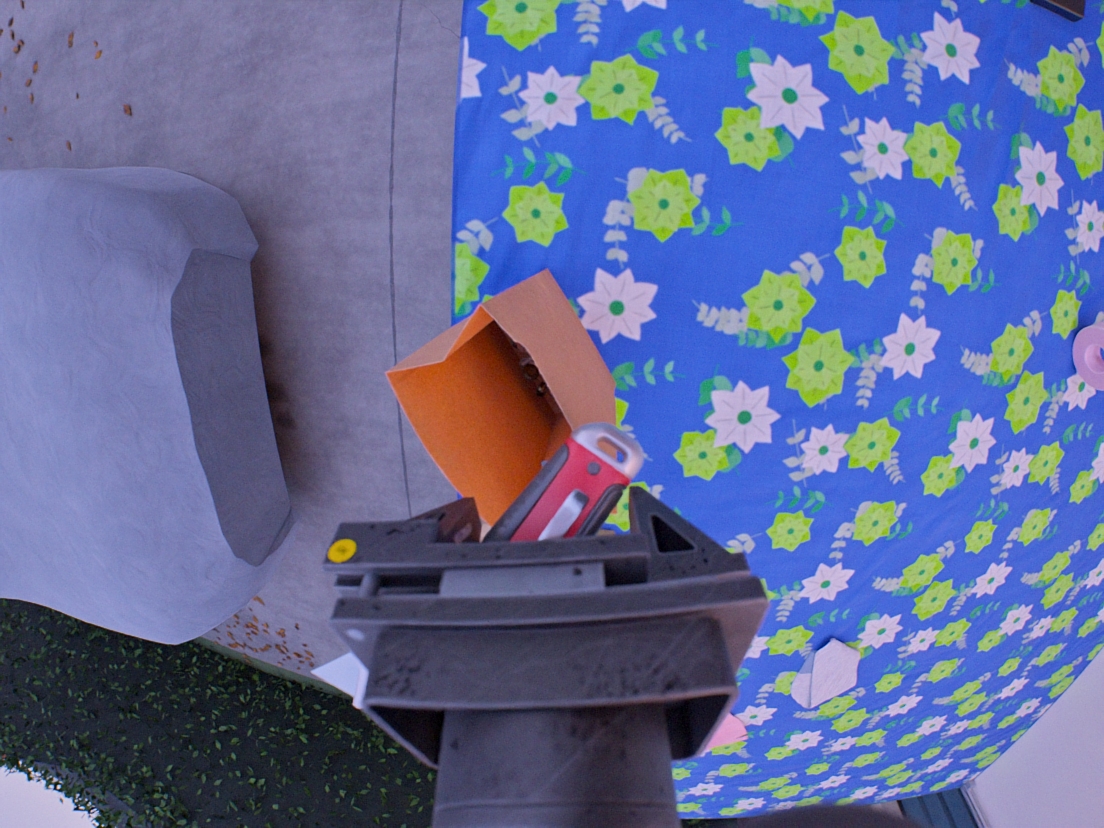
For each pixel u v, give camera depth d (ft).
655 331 1.221
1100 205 0.826
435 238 4.013
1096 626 1.491
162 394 2.692
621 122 1.014
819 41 0.846
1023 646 1.576
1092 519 1.253
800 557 1.462
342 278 4.251
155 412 2.687
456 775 0.253
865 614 1.546
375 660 0.299
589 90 0.988
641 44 0.922
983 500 1.291
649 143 1.028
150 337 2.508
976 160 0.884
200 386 2.987
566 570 0.354
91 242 2.034
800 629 1.601
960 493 1.293
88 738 4.909
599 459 0.533
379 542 0.379
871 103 0.889
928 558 1.413
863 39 0.819
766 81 0.918
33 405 2.144
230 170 3.858
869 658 1.650
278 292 4.375
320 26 3.206
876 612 1.538
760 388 1.247
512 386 1.154
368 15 3.158
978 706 1.790
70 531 2.574
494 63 0.977
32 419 2.185
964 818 2.426
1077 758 1.472
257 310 4.483
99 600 2.879
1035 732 1.837
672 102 0.977
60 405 2.203
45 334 1.994
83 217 1.973
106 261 2.135
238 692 6.923
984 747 1.991
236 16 3.136
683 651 0.289
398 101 3.510
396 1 3.094
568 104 1.008
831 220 1.038
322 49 3.309
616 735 0.264
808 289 1.120
